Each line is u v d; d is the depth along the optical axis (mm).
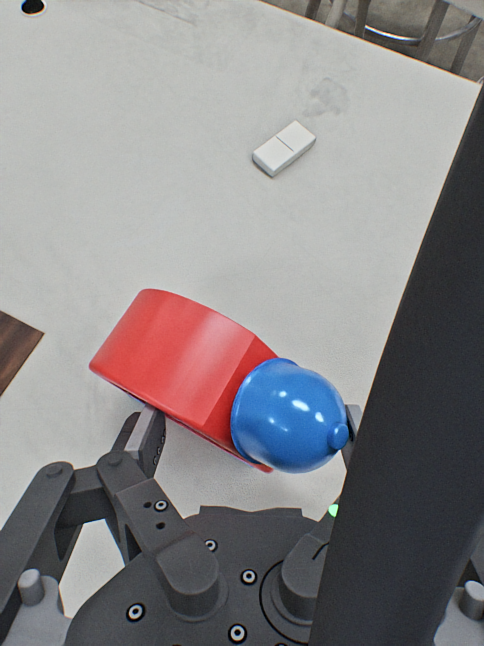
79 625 94
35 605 104
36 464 266
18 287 304
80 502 138
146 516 114
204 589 92
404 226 329
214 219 326
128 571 106
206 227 324
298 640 91
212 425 172
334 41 389
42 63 371
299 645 90
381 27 1432
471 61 1394
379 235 326
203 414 170
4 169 335
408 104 368
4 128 348
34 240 316
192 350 176
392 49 1401
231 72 374
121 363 180
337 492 266
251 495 264
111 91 363
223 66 376
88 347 291
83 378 284
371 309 306
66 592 244
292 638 91
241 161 344
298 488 266
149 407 177
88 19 390
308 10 1119
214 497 263
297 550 102
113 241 318
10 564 106
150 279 309
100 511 142
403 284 313
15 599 101
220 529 118
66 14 391
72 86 364
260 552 111
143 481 129
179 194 332
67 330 294
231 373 176
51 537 121
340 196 336
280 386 163
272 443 158
